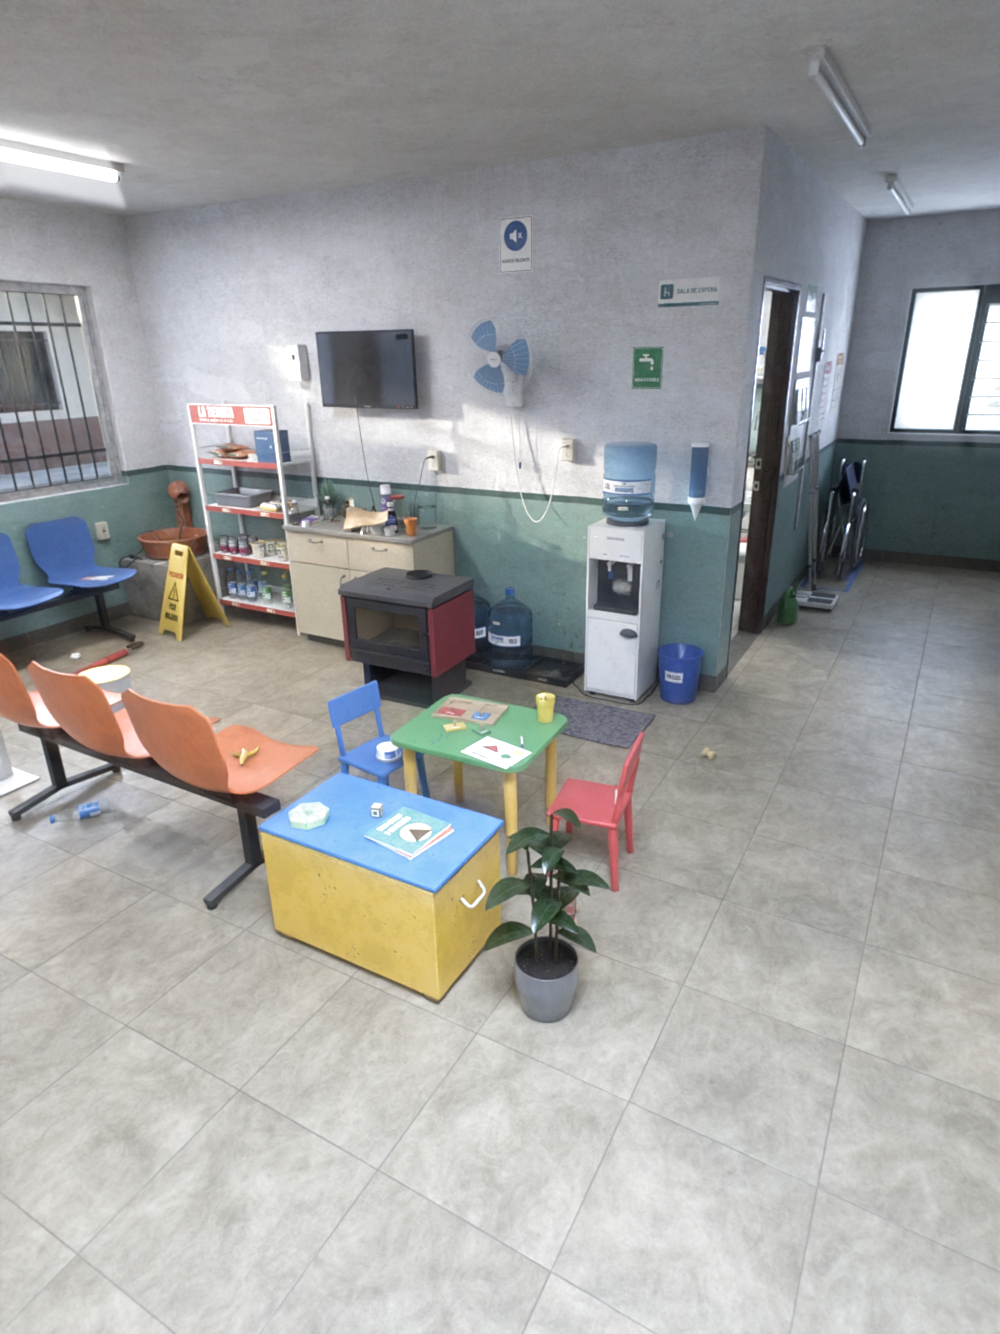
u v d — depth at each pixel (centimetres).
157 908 282.6
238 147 370.2
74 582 525.3
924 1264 170.7
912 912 273.9
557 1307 163.9
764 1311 162.8
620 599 432.5
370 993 243.3
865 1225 178.0
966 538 673.9
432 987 235.6
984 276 611.9
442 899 227.6
